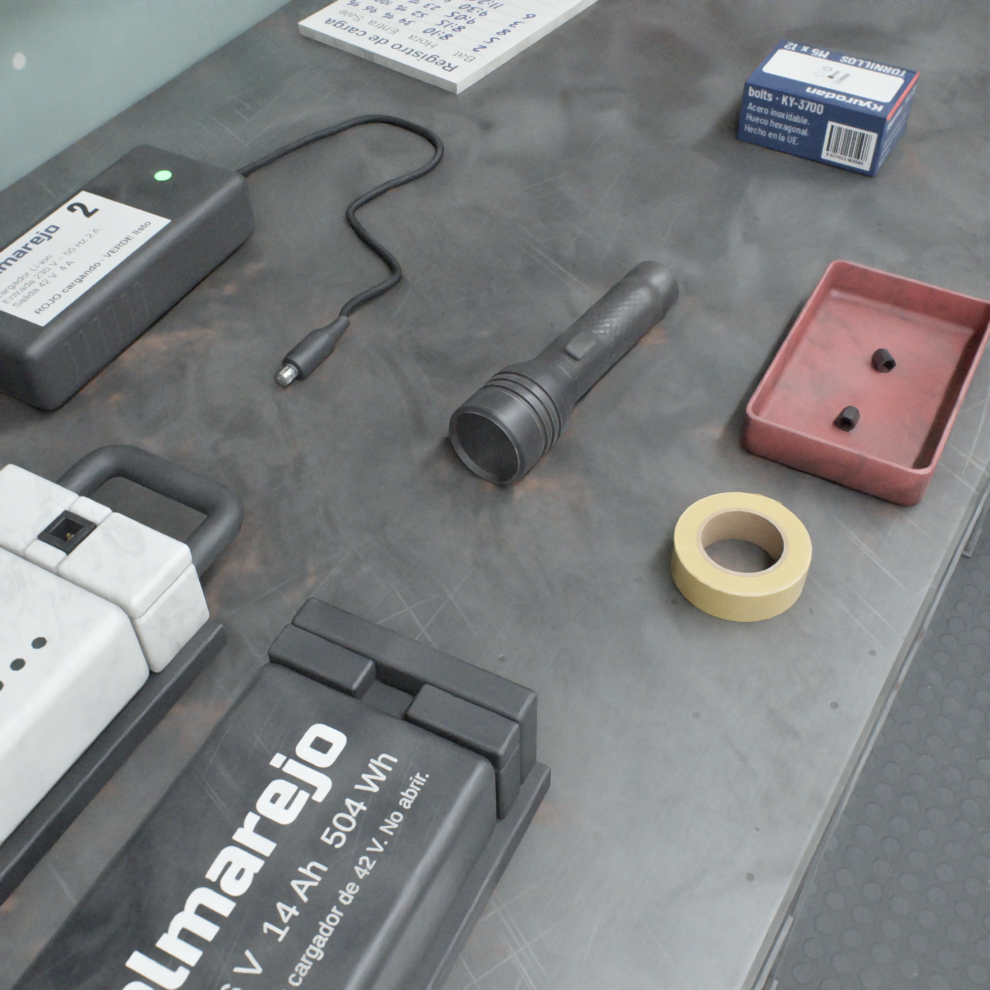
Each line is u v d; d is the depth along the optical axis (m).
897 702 1.555
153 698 0.493
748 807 0.472
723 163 0.774
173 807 0.407
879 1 0.918
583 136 0.798
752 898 0.447
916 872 1.401
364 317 0.676
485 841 0.437
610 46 0.878
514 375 0.580
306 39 0.893
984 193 0.747
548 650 0.523
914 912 1.369
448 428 0.616
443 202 0.750
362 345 0.660
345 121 0.806
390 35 0.878
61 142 0.804
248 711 0.432
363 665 0.444
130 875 0.391
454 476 0.593
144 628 0.478
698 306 0.678
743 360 0.647
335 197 0.756
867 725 0.497
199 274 0.687
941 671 1.586
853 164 0.760
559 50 0.876
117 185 0.688
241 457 0.604
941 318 0.656
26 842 0.452
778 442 0.583
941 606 1.656
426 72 0.843
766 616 0.530
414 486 0.589
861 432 0.603
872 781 1.480
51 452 0.609
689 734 0.494
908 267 0.698
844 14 0.905
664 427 0.614
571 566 0.554
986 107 0.814
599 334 0.615
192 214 0.670
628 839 0.463
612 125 0.806
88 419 0.625
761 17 0.904
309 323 0.674
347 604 0.541
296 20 0.913
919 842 1.426
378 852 0.395
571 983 0.427
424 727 0.431
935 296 0.649
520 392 0.569
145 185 0.688
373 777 0.413
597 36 0.889
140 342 0.665
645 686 0.510
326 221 0.739
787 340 0.619
